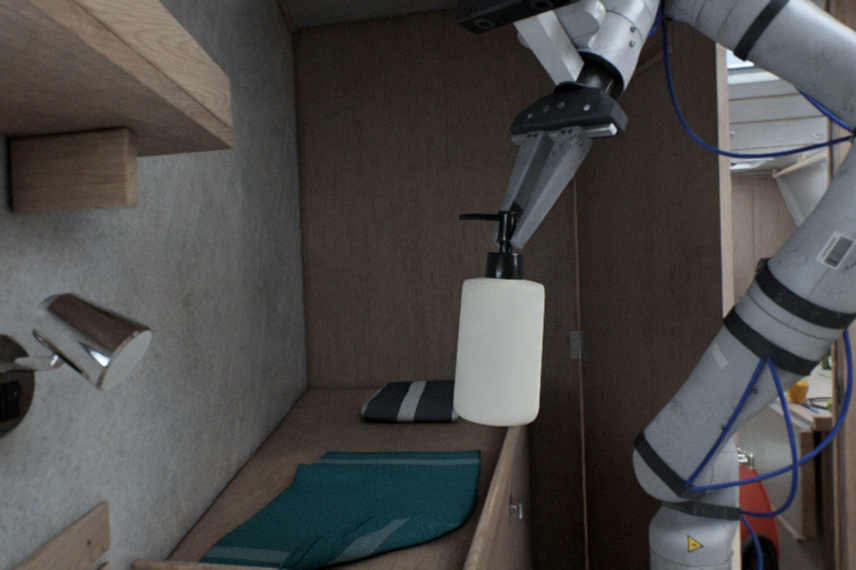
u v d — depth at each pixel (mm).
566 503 1523
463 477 889
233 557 662
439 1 1506
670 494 681
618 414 1299
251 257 1114
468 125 1547
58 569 465
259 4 1259
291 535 714
